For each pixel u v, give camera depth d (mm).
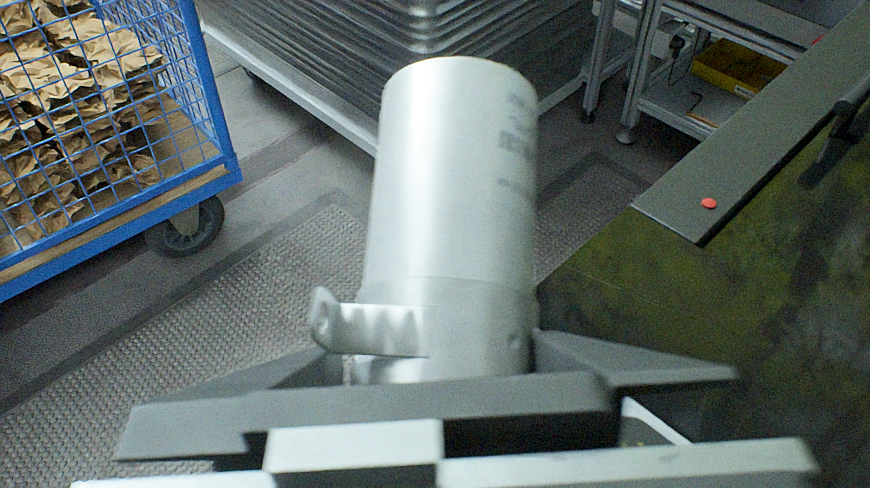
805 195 550
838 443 401
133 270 1807
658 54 1874
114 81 1442
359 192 1991
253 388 119
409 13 1432
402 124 215
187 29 1388
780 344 445
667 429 407
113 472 1439
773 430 407
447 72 215
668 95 1979
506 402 102
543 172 2041
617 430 116
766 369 433
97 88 1341
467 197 200
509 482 98
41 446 1481
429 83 215
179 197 1594
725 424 409
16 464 1455
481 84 214
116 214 1519
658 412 415
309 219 1907
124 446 105
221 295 1738
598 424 102
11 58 1512
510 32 1655
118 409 1534
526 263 206
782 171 569
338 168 2058
